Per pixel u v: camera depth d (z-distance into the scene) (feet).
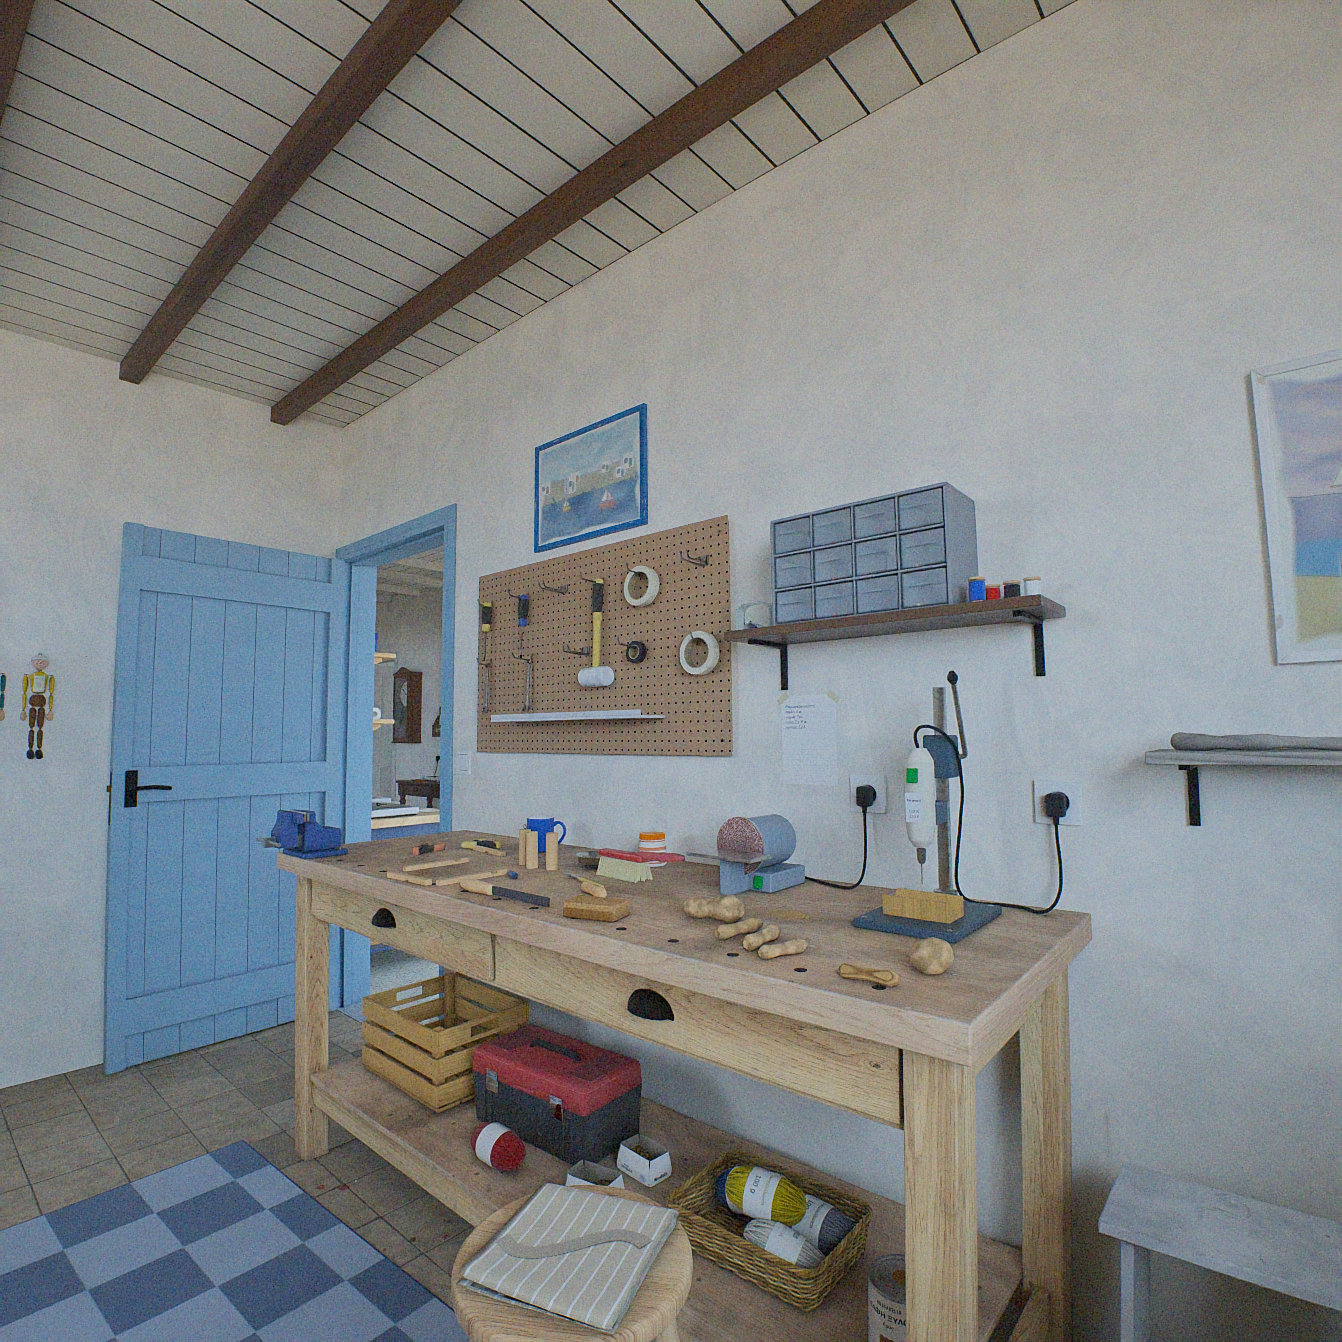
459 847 7.240
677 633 6.516
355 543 10.803
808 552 5.204
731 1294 4.012
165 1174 6.334
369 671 11.305
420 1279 5.167
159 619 9.027
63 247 6.891
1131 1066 4.139
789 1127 5.585
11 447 8.285
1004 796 4.710
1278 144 3.883
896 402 5.353
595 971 4.301
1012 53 4.891
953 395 5.073
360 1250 5.434
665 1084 6.416
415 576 22.162
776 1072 3.465
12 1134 6.905
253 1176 6.358
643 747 6.707
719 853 5.076
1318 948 3.623
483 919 4.740
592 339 7.619
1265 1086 3.721
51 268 7.201
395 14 4.523
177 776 9.029
